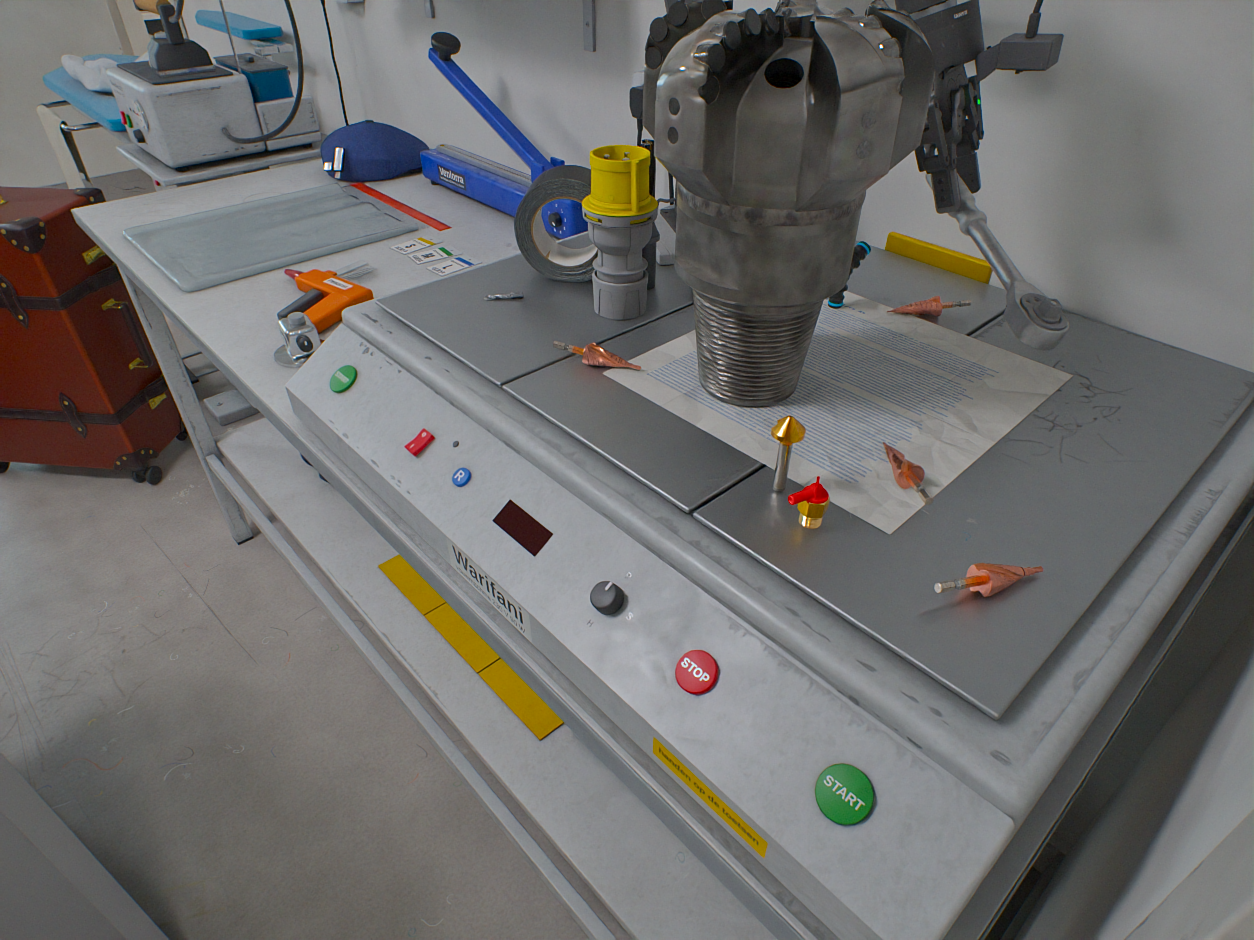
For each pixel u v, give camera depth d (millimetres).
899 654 468
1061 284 905
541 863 1050
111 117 1797
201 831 1362
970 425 660
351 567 1469
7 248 1700
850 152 489
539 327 798
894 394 699
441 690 1249
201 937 1225
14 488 2117
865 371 732
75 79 2132
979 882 410
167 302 1130
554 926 1245
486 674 1270
